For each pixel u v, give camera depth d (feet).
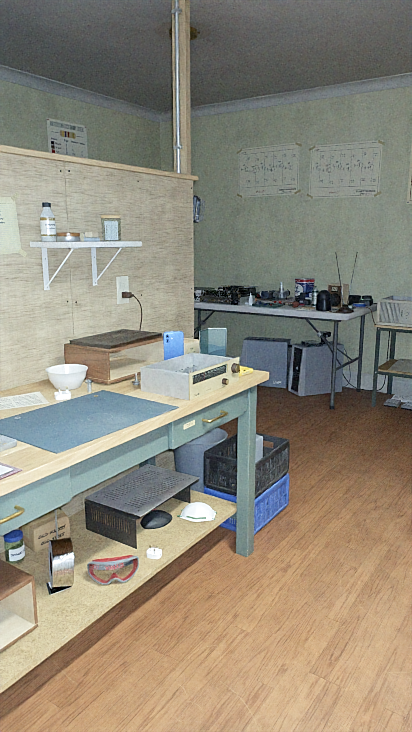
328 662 5.559
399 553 7.483
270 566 7.187
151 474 7.508
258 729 4.800
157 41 11.187
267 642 5.835
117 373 6.657
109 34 10.804
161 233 8.201
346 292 13.780
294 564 7.232
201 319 18.326
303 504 8.864
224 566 7.187
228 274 17.426
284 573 7.037
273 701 5.091
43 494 4.244
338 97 14.551
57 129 14.498
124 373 6.657
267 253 16.539
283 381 15.640
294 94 15.068
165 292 8.454
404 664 5.533
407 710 4.993
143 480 7.219
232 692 5.192
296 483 9.626
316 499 9.035
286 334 16.692
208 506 7.137
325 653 5.680
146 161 17.484
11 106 13.307
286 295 15.758
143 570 5.973
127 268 7.688
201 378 5.957
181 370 6.461
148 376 6.034
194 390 5.822
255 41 11.188
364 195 14.647
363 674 5.406
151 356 7.286
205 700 5.102
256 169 16.224
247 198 16.566
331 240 15.377
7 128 13.292
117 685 5.273
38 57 12.173
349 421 12.892
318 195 15.338
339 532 8.020
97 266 7.212
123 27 10.446
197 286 18.168
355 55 12.043
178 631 5.998
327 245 15.467
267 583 6.833
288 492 8.711
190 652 5.694
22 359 6.413
